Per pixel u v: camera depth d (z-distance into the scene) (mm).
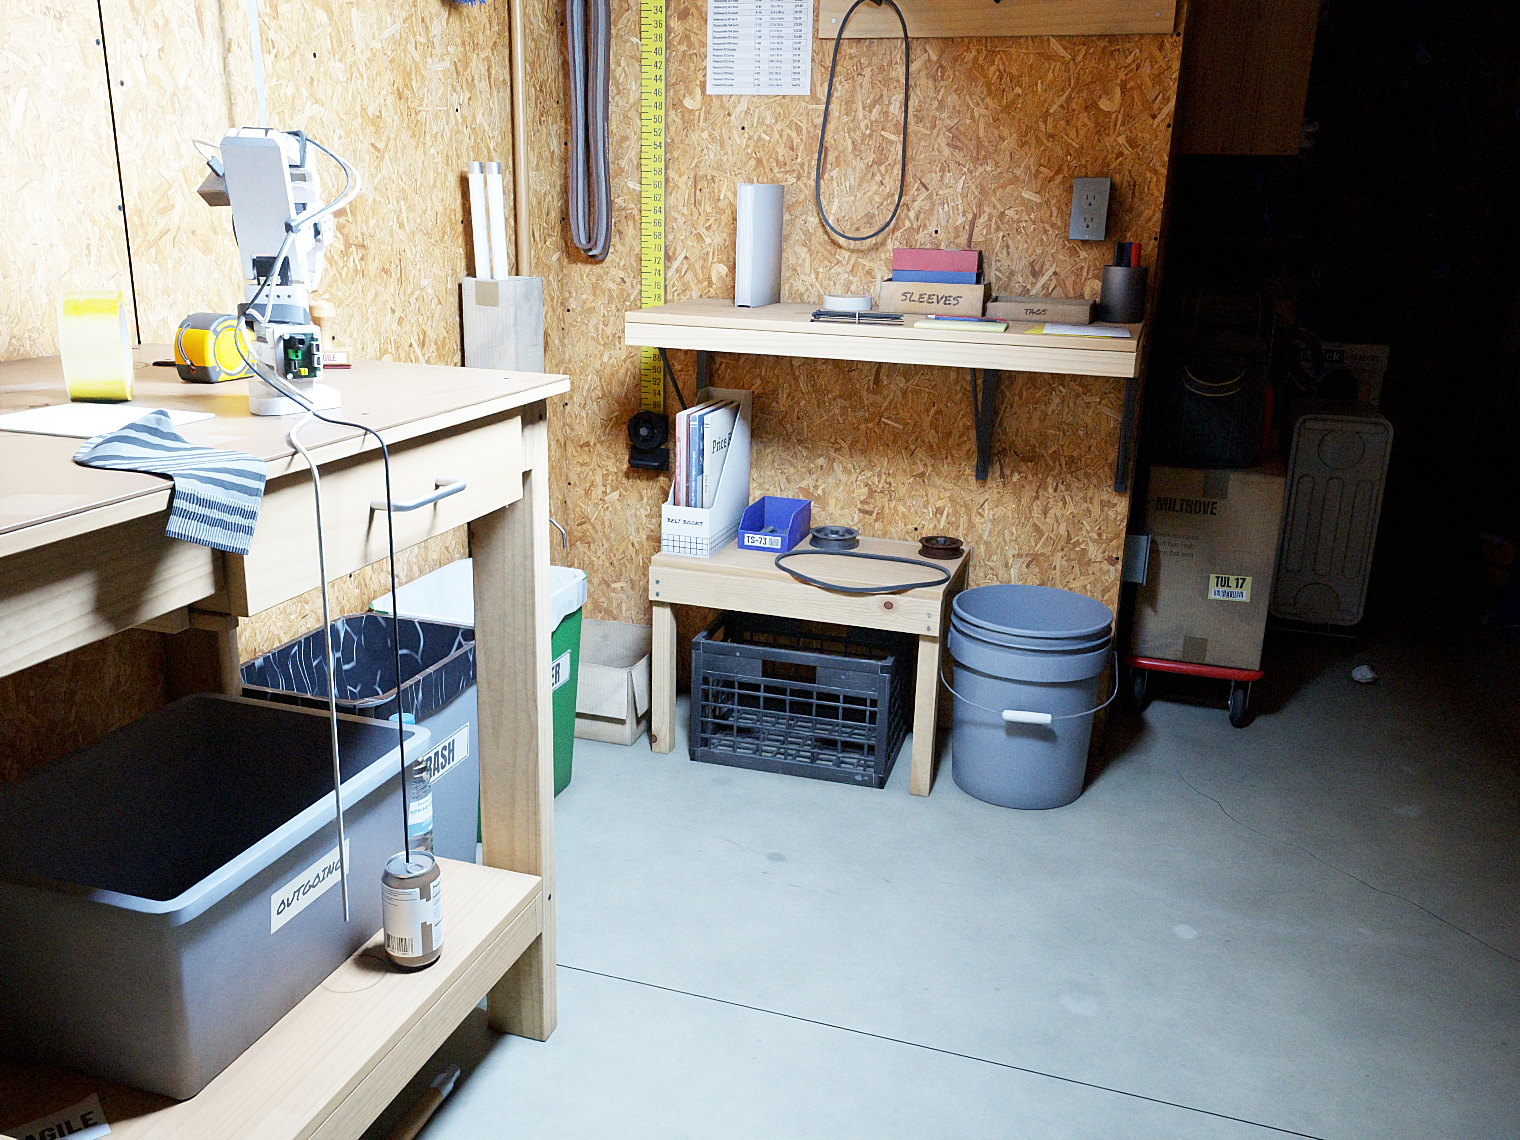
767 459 2739
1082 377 2493
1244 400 2644
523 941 1632
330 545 1127
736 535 2664
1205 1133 1605
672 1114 1607
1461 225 5421
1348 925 2077
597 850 2236
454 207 2338
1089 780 2562
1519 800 2539
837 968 1915
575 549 2941
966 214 2483
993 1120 1613
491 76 2412
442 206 2300
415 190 2215
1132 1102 1654
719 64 2553
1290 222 5644
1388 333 5619
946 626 2710
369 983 1436
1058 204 2427
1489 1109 1670
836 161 2534
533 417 1499
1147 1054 1747
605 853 2227
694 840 2279
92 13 1547
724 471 2544
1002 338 2129
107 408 1186
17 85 1461
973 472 2608
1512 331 4717
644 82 2599
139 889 1536
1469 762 2705
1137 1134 1599
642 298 2719
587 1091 1643
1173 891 2160
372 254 2117
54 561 869
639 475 2842
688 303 2537
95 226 1581
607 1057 1707
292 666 1990
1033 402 2535
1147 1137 1594
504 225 2304
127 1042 1242
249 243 1220
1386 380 5749
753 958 1934
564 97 2673
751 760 2559
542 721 1612
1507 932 2076
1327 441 3149
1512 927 2091
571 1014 1793
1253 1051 1762
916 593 2363
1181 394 2678
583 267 2757
